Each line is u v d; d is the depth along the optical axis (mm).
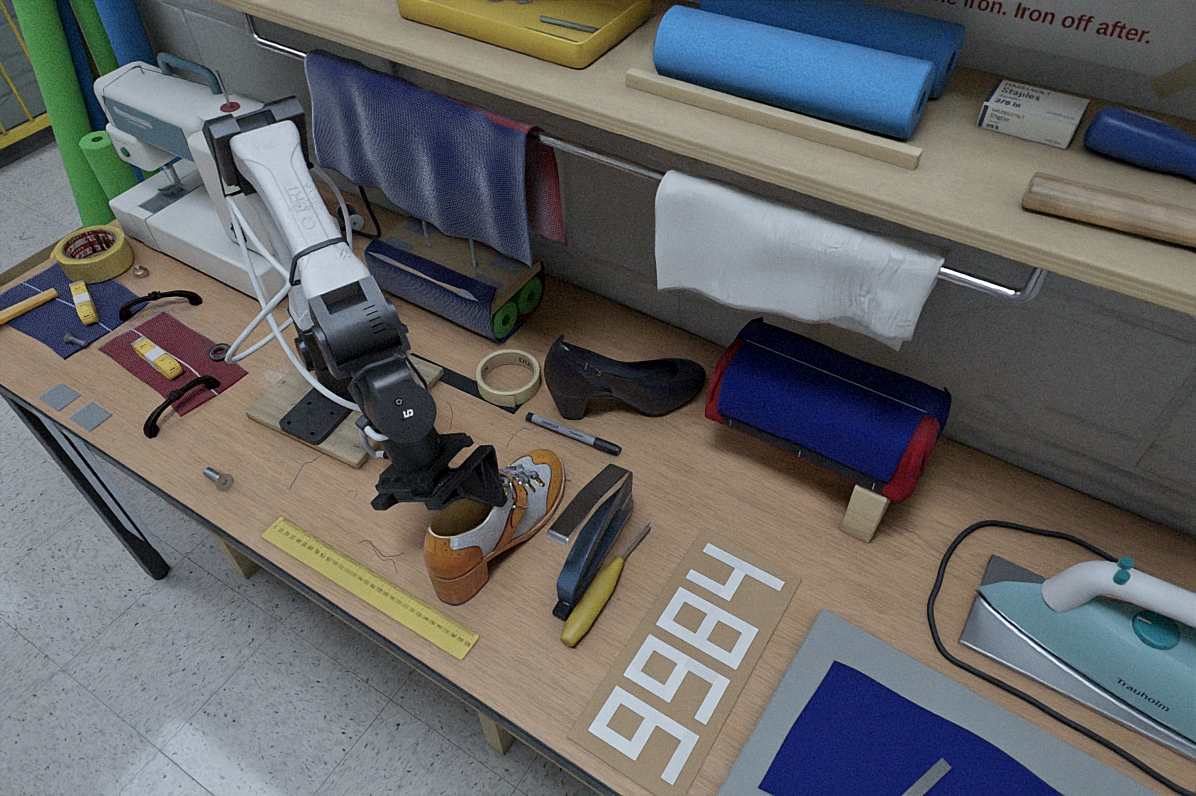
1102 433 1001
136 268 1385
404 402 787
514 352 1217
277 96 1481
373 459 1123
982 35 794
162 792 1559
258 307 1332
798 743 852
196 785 1565
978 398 1067
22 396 1214
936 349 1054
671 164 1096
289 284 861
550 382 1090
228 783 1566
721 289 829
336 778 1567
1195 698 820
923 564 999
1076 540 1010
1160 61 732
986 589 943
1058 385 992
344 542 1037
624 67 833
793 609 964
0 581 1863
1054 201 642
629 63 838
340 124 999
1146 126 676
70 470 1549
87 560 1893
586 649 937
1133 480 1020
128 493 2014
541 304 1322
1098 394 971
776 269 782
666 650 932
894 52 753
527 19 899
